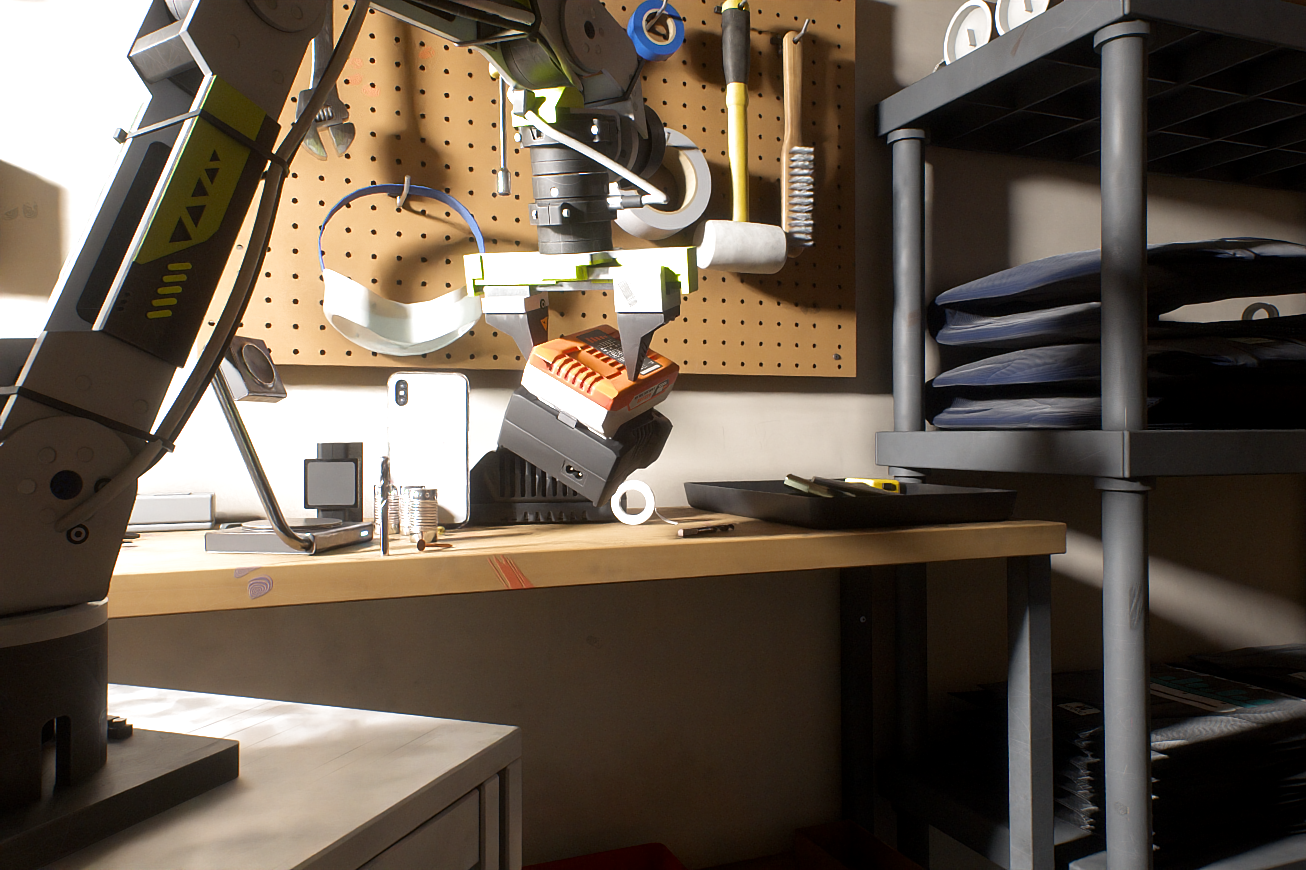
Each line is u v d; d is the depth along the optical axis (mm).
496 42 670
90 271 451
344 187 980
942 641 1299
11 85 894
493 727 498
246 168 455
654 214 1047
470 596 1053
